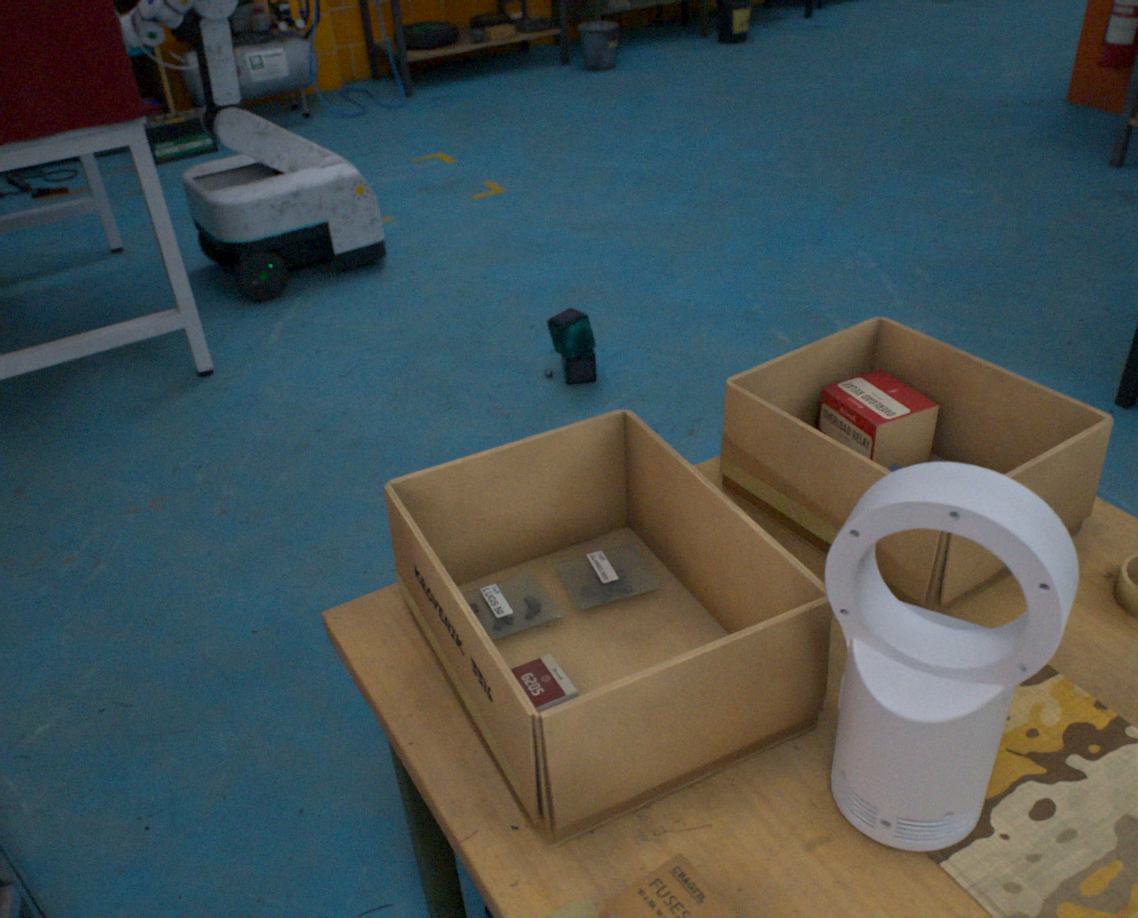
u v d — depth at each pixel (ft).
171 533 8.672
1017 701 3.007
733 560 3.103
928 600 3.238
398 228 14.020
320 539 8.488
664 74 19.710
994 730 2.411
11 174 16.956
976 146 15.379
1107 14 15.850
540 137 16.950
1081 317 10.850
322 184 11.975
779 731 2.899
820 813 2.742
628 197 14.479
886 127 16.348
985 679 2.334
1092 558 3.505
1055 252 12.196
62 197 15.868
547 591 3.507
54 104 8.922
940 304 11.277
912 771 2.457
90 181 13.283
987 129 15.986
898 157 15.183
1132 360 9.145
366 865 5.956
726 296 11.740
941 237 12.740
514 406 10.035
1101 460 3.409
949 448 3.959
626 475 3.640
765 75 19.243
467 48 19.572
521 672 3.117
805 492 3.509
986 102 17.113
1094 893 2.505
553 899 2.582
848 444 3.862
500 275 12.568
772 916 2.511
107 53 8.893
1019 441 3.676
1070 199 13.497
